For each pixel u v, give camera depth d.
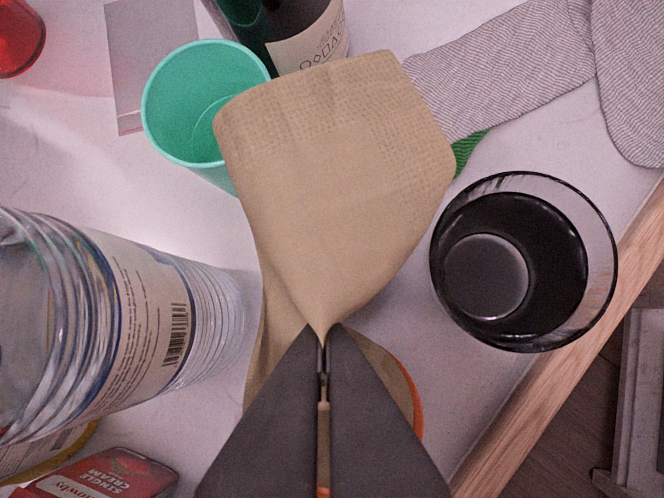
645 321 1.013
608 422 1.128
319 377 0.150
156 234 0.360
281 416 0.132
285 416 0.132
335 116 0.170
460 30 0.358
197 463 0.332
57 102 0.386
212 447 0.333
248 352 0.340
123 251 0.198
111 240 0.198
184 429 0.336
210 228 0.356
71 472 0.280
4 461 0.264
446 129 0.333
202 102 0.320
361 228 0.162
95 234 0.190
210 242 0.355
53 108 0.386
